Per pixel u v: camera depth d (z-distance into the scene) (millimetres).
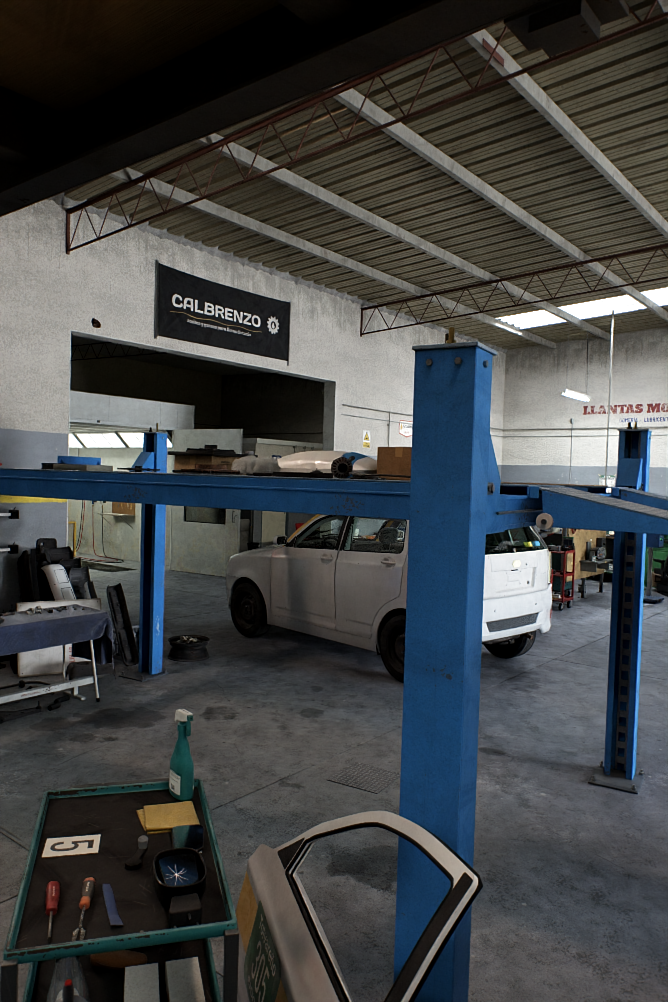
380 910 3184
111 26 940
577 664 7648
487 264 10218
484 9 698
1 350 7399
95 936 1604
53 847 1973
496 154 7027
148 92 1047
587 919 3165
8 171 1292
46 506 7855
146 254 8696
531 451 15733
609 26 5096
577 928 3098
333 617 7445
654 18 4175
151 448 6816
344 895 3290
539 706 6167
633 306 12634
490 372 1993
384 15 794
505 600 6761
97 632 5909
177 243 9041
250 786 4410
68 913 1684
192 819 2137
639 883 3464
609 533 14442
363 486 2760
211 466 3302
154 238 8773
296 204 8090
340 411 11685
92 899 1742
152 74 1041
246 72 925
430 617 1966
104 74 1055
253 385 20887
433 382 1951
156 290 8795
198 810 2218
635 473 4496
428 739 1974
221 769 4650
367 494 2752
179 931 1603
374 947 2932
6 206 1265
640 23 4222
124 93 1082
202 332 9388
